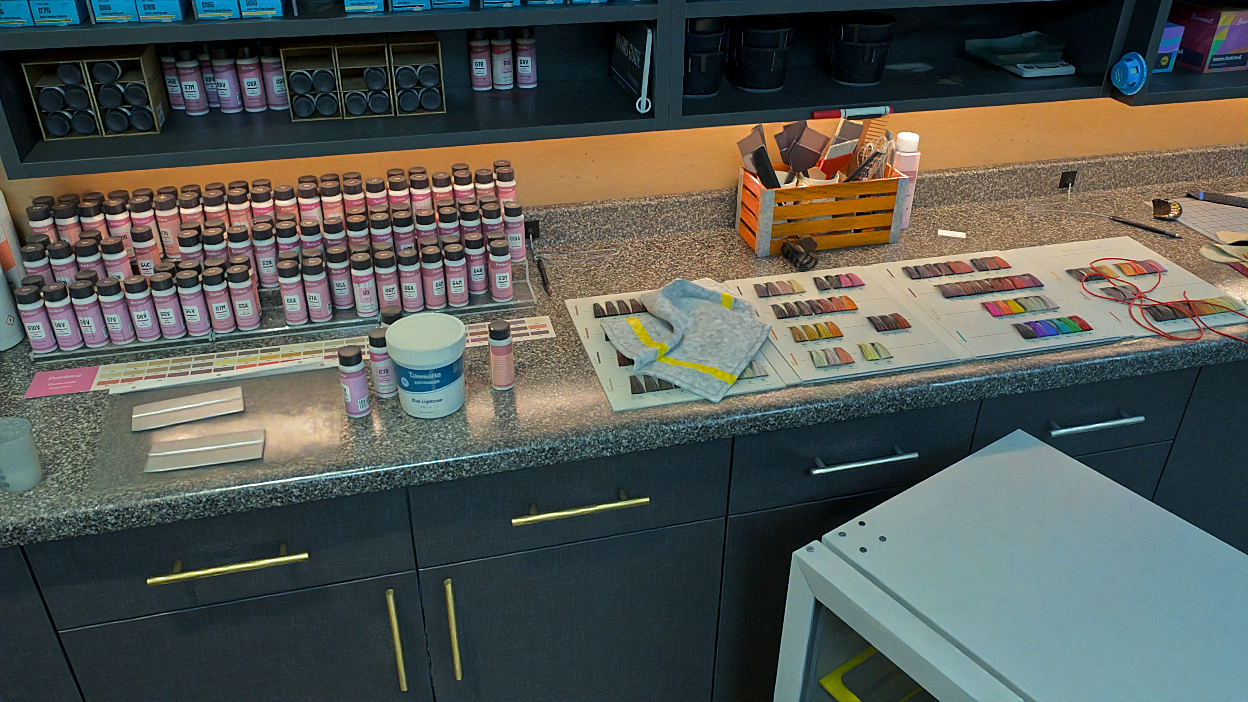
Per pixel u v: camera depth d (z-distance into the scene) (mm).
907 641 1057
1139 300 1621
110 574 1225
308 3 1372
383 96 1460
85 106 1356
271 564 1240
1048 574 1148
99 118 1363
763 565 1528
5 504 1147
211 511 1182
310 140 1374
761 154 1672
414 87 1477
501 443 1260
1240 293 1654
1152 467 1657
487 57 1573
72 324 1409
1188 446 1654
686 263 1732
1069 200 2006
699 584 1511
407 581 1356
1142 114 2019
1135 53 1602
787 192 1707
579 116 1483
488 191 1622
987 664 1033
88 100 1354
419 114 1482
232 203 1525
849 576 1141
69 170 1300
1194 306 1583
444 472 1243
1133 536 1207
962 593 1120
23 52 1345
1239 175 2135
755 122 1526
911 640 1058
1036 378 1435
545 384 1385
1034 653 1044
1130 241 1827
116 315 1414
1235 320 1564
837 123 1845
